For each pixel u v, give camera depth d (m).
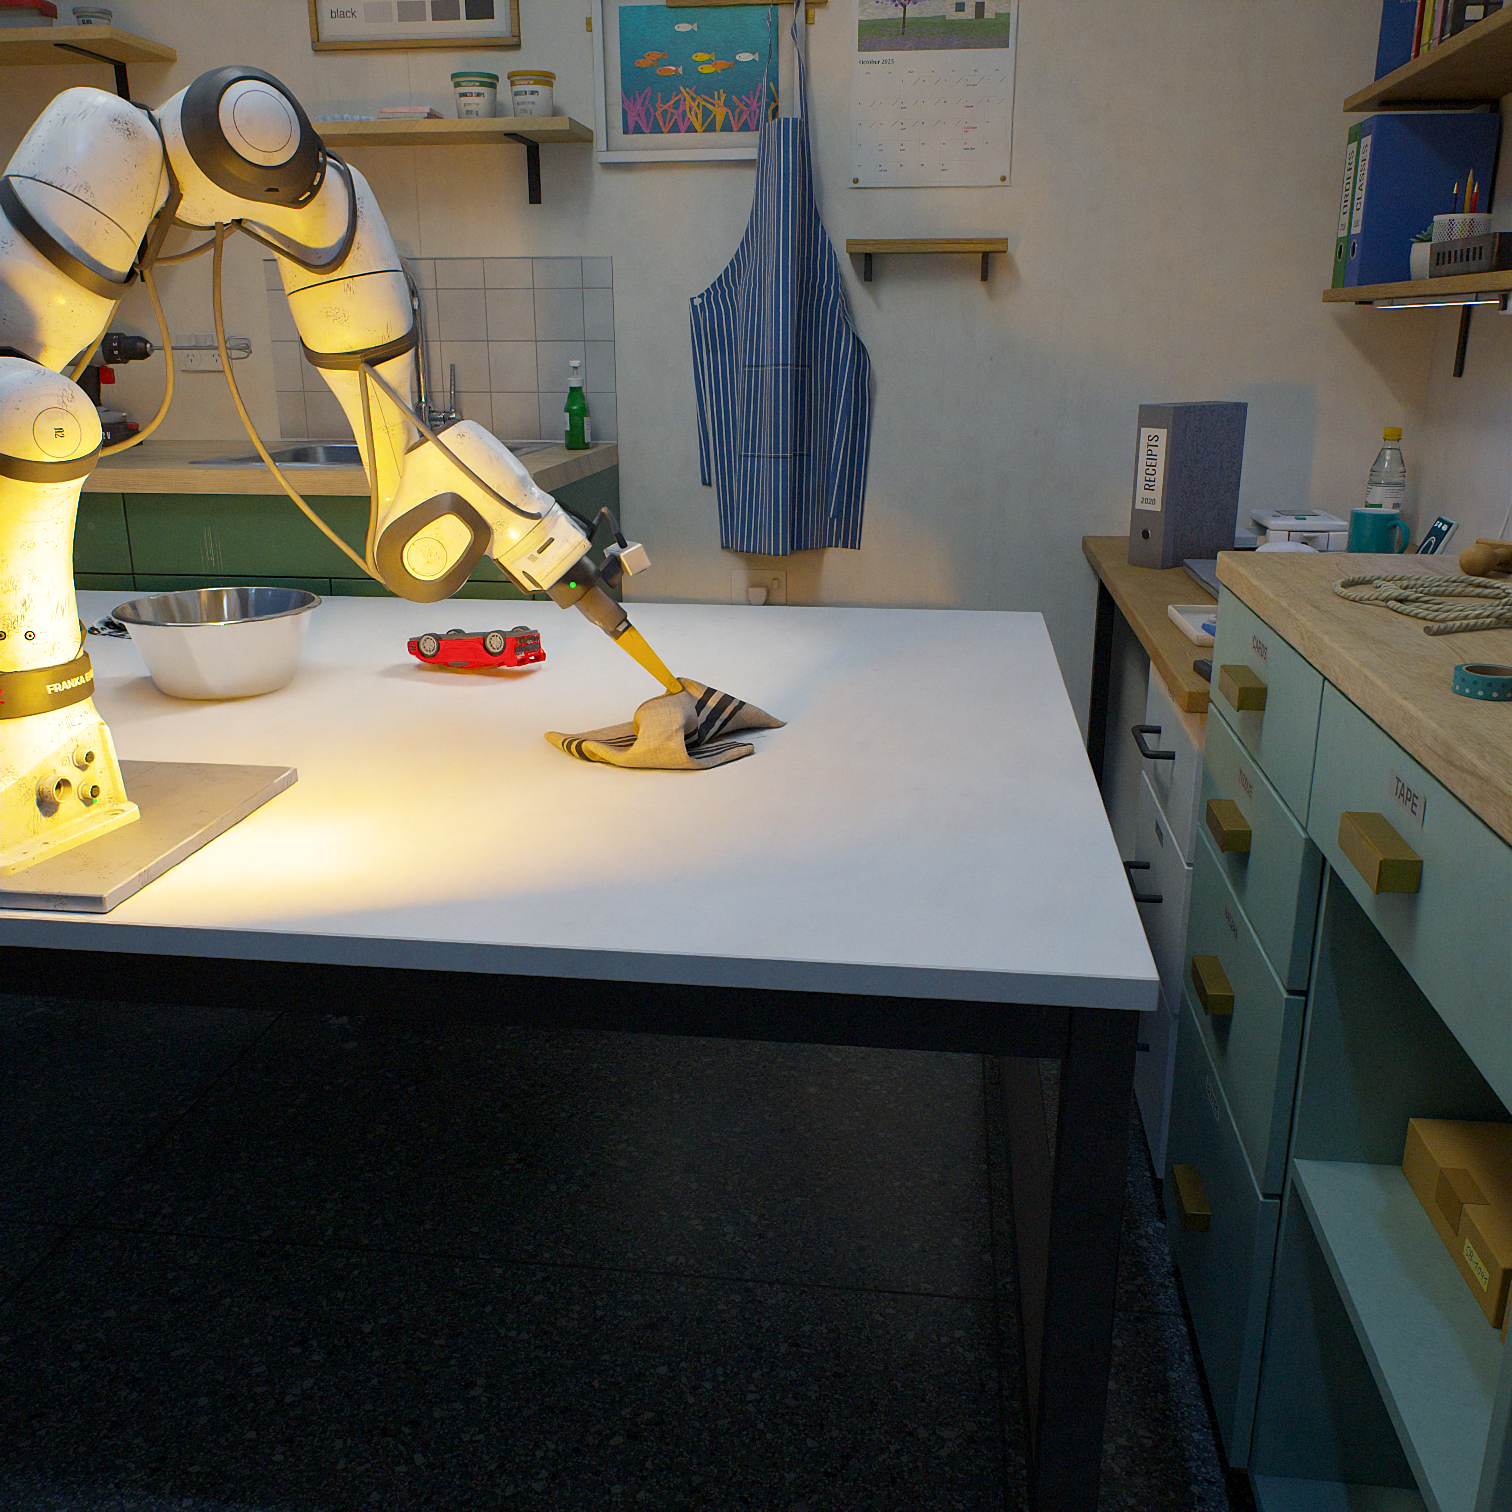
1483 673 0.936
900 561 2.850
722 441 2.819
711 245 2.718
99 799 1.205
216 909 1.066
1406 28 2.299
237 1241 1.813
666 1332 1.647
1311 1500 1.287
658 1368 1.590
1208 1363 1.437
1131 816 2.944
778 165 2.520
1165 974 1.772
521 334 2.805
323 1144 2.028
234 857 1.171
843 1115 2.101
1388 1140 1.200
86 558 2.445
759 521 2.714
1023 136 2.593
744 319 2.678
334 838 1.214
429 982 1.035
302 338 1.314
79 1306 1.692
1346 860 1.025
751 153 2.639
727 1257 1.780
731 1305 1.692
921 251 2.603
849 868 1.144
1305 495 2.714
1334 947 1.156
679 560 2.907
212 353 2.893
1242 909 1.365
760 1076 2.211
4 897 1.064
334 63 2.708
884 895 1.090
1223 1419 1.360
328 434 2.914
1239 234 2.596
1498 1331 1.005
